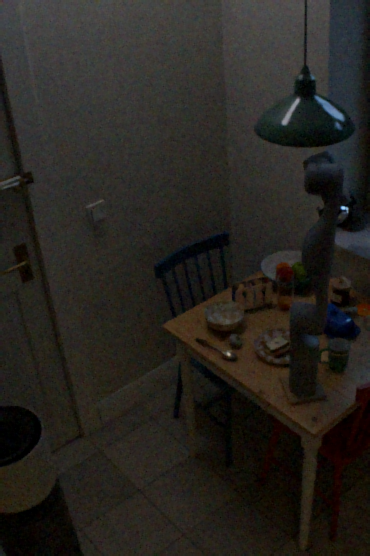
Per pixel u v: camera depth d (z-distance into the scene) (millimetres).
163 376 3196
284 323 2426
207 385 3241
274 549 2447
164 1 2355
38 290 2522
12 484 1696
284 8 2291
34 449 1704
